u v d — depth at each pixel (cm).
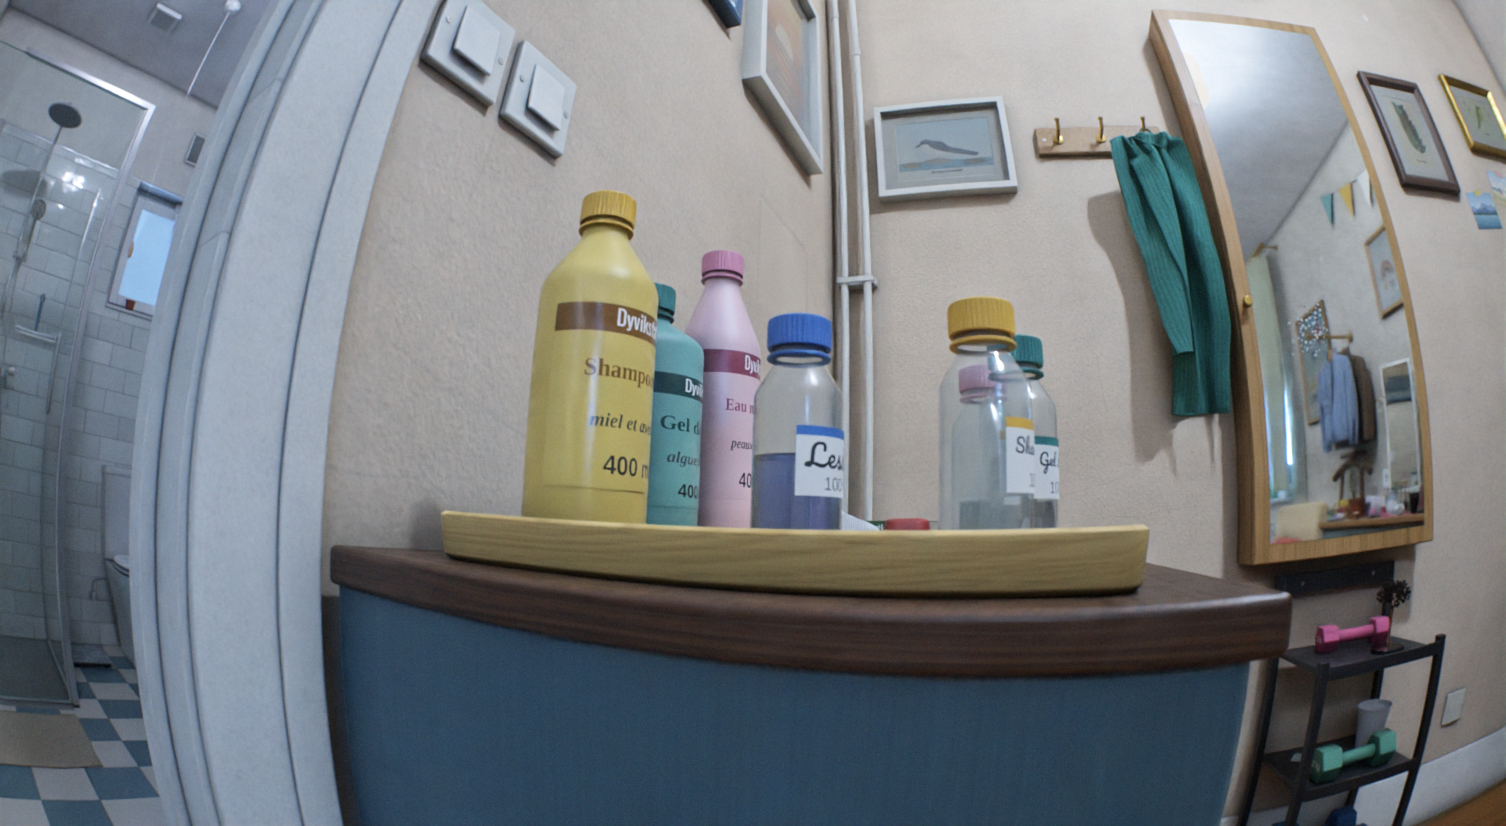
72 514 160.2
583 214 36.5
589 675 24.7
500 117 47.4
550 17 52.2
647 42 69.1
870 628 20.4
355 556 29.9
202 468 24.4
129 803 74.8
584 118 58.3
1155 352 114.9
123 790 78.2
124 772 86.2
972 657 19.1
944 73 140.6
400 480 38.8
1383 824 68.2
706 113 84.1
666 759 22.9
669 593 24.0
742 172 95.5
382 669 29.2
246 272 26.9
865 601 22.8
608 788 23.6
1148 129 115.3
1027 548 22.1
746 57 97.0
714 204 85.9
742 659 21.8
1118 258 120.2
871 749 20.4
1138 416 114.6
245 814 22.3
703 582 26.5
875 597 24.2
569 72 55.6
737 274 50.7
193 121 212.5
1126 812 16.6
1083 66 127.9
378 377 37.4
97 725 99.9
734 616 22.1
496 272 48.0
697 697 22.9
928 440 129.6
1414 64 86.9
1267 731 88.3
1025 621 18.7
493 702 26.2
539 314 34.6
